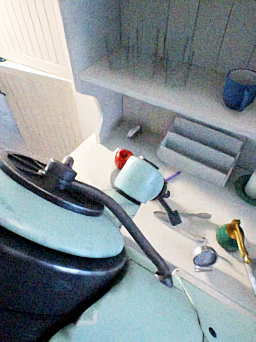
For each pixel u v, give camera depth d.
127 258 0.128
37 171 0.116
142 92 0.638
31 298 0.074
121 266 0.106
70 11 0.595
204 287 0.454
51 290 0.076
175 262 0.672
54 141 1.602
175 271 0.473
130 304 0.094
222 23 0.627
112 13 0.733
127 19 0.762
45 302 0.077
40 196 0.091
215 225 0.748
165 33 0.725
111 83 0.670
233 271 0.656
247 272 0.649
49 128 1.517
